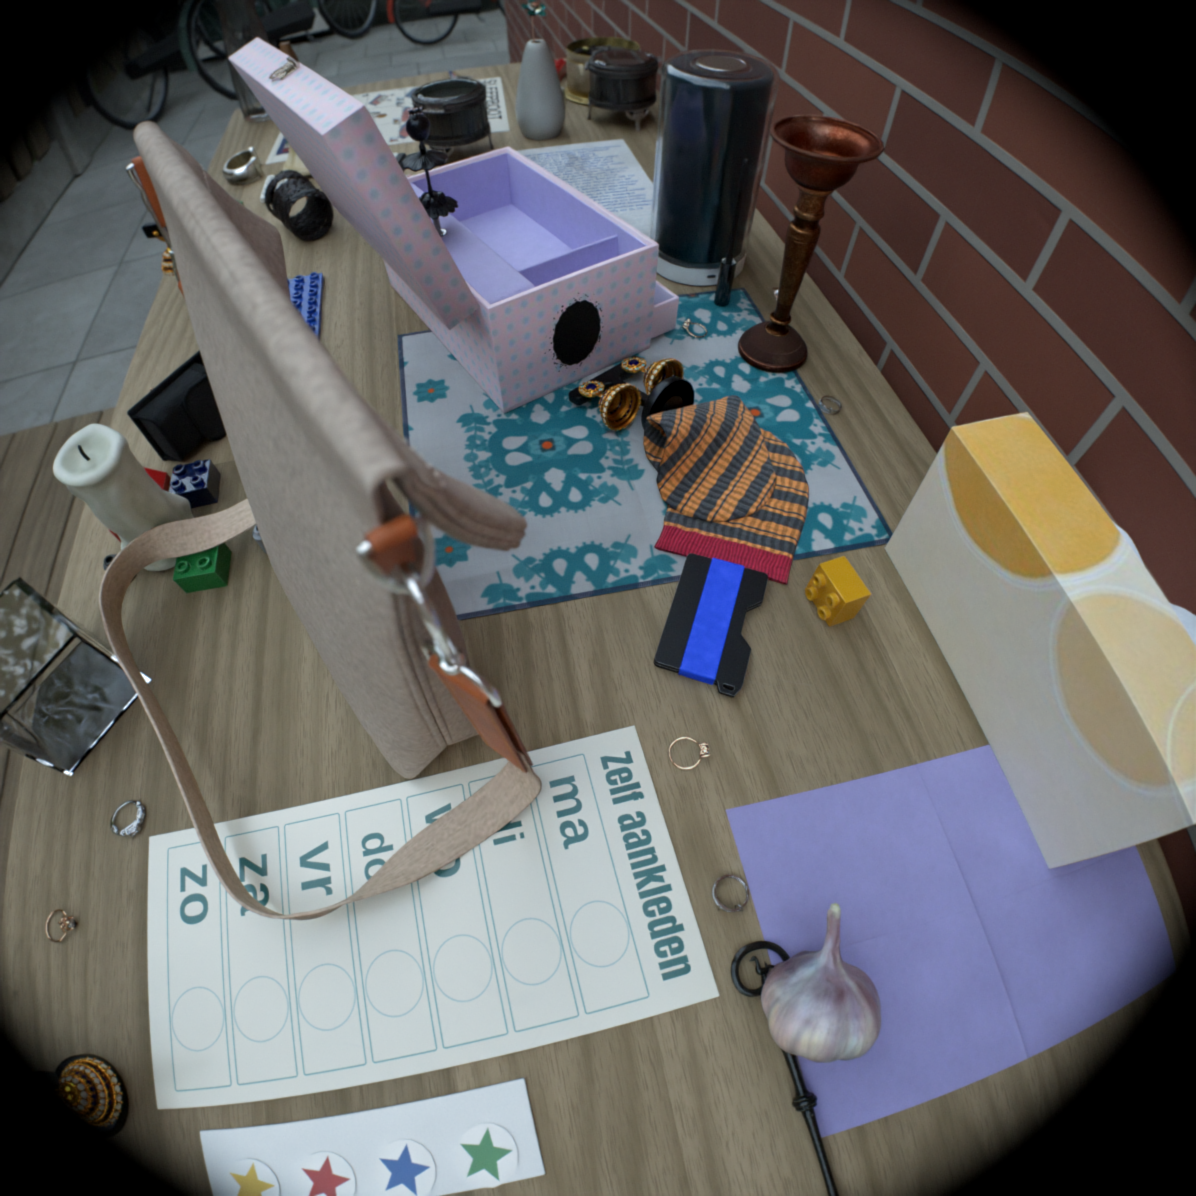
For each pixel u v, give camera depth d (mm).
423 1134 268
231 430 265
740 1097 274
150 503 396
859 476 472
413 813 350
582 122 838
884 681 385
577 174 746
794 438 494
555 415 515
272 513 254
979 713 364
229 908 324
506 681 393
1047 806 314
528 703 385
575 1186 256
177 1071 279
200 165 224
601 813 347
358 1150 263
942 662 390
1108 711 261
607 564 436
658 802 349
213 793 360
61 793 360
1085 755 280
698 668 382
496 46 3192
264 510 266
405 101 915
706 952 310
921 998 292
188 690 396
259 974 306
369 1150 263
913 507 389
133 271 2048
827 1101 270
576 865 333
